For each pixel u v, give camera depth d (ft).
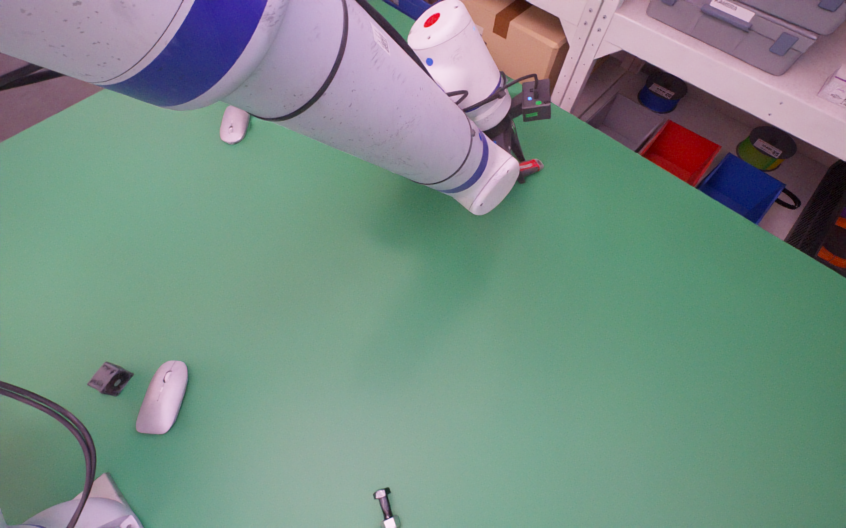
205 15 0.513
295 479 1.947
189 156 2.881
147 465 1.970
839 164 3.862
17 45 0.464
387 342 2.263
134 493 1.915
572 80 3.284
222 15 0.527
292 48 0.687
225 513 1.880
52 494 1.910
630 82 4.624
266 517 1.874
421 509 1.893
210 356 2.219
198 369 2.186
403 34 3.546
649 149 4.119
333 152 2.909
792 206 3.786
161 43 0.510
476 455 2.001
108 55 0.501
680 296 2.406
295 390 2.139
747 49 2.441
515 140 2.696
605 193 2.757
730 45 2.487
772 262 2.518
